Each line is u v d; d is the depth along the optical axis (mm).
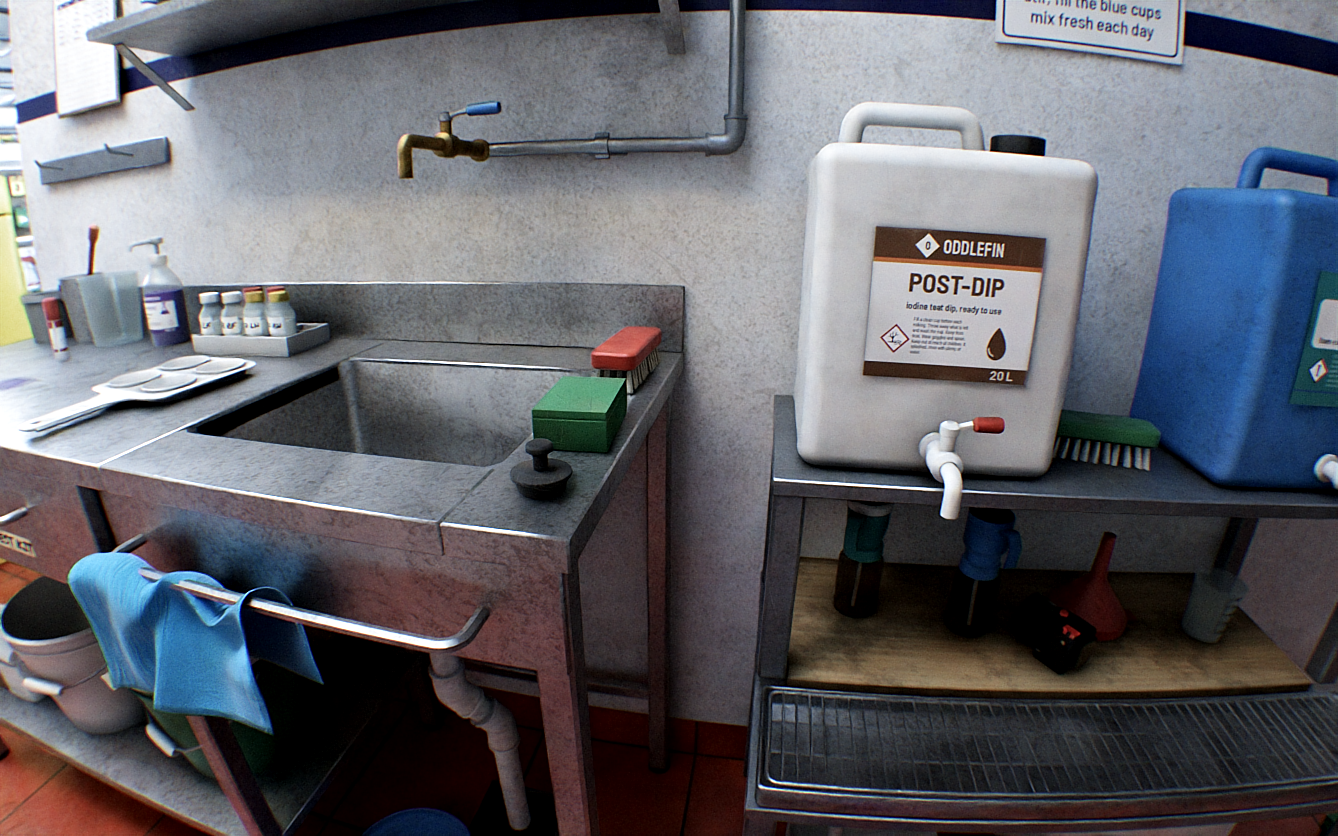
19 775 899
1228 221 576
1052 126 742
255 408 698
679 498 1005
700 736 1168
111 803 902
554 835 992
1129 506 584
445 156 745
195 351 905
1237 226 562
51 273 1110
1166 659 703
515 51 828
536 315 933
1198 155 711
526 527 424
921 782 597
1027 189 533
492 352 908
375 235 951
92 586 449
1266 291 521
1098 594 773
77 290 982
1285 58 642
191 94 925
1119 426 651
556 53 821
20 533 570
